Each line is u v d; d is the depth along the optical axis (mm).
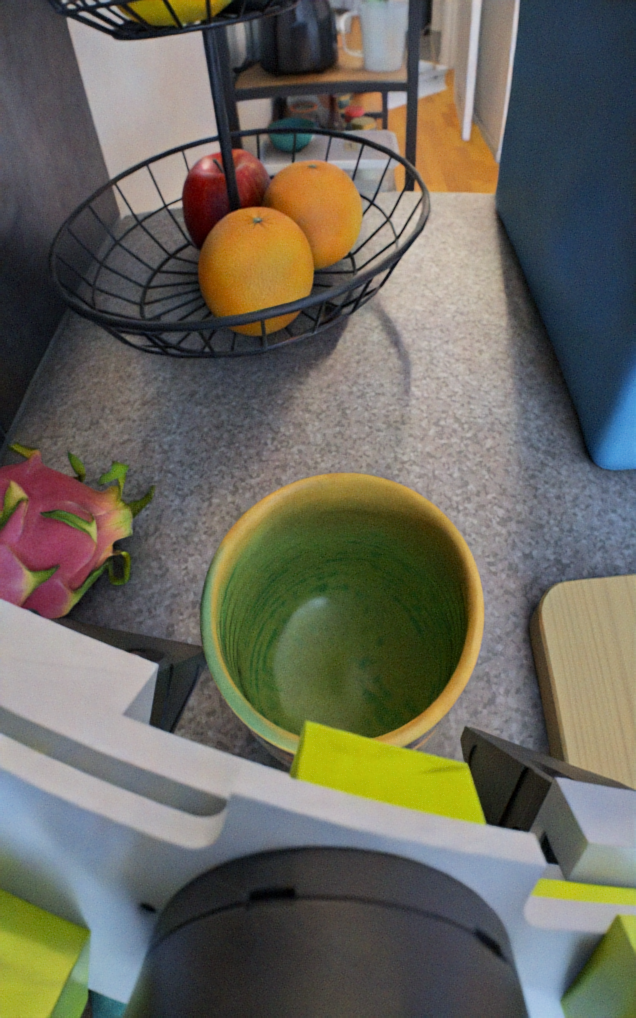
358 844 61
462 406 322
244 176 357
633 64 212
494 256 415
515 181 391
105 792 66
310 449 308
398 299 384
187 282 391
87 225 429
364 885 55
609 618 223
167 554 275
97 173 438
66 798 62
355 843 61
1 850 64
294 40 821
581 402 301
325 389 335
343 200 339
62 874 64
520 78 353
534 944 64
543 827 101
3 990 51
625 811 96
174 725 135
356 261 416
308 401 330
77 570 228
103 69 439
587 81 270
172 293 407
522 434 308
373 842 61
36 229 349
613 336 258
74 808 62
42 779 63
